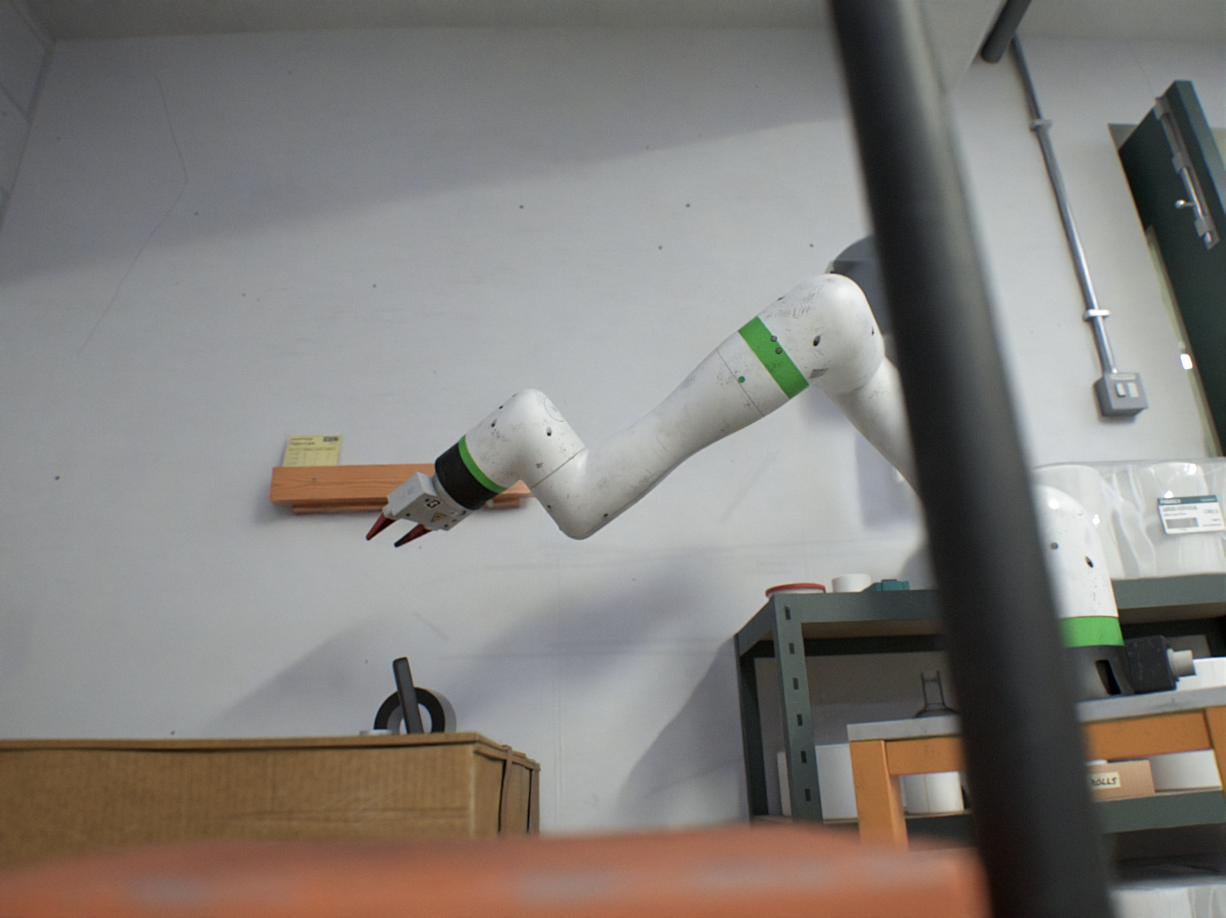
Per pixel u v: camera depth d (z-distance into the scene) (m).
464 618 1.654
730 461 1.796
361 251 1.949
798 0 2.172
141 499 1.715
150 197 1.982
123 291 1.888
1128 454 1.838
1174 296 2.027
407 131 2.079
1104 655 0.879
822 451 1.813
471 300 1.914
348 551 1.694
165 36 2.169
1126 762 1.266
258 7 2.111
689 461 1.792
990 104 2.188
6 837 0.588
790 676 1.253
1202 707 0.670
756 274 1.969
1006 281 1.989
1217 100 2.238
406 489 1.269
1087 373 1.908
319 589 1.664
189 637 1.620
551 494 1.227
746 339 1.172
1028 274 1.999
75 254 1.919
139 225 1.953
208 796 0.606
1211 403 1.910
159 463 1.745
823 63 2.213
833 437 1.826
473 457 1.236
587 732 1.586
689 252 1.984
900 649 1.656
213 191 1.994
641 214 2.017
